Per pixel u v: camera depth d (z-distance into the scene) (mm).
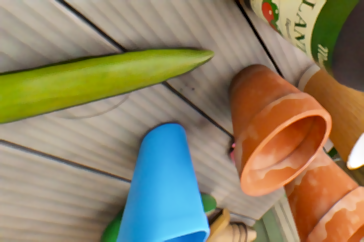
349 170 1339
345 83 88
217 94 226
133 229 125
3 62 127
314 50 95
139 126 193
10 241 175
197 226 134
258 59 236
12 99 106
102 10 142
